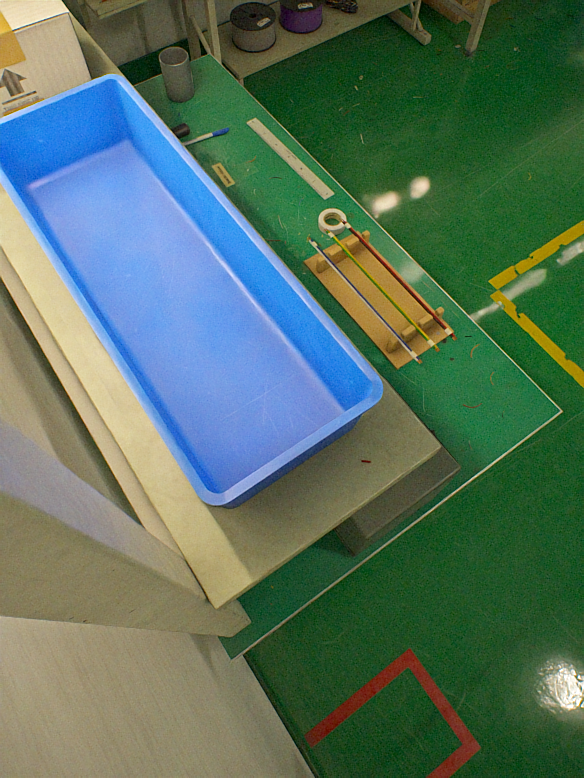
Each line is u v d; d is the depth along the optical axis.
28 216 0.478
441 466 0.806
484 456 0.996
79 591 0.207
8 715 0.252
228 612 0.567
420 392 1.051
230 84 1.431
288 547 0.431
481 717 1.508
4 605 0.172
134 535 0.263
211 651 0.963
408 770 1.455
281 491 0.450
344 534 0.871
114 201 0.580
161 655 0.599
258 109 1.390
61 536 0.157
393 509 0.779
